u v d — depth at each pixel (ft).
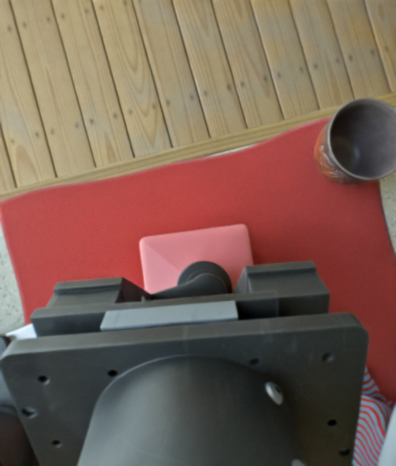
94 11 4.326
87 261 1.190
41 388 0.330
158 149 4.231
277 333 0.308
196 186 1.223
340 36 4.430
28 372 0.322
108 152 4.194
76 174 1.203
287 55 4.377
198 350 0.315
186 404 0.268
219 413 0.264
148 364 0.317
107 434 0.271
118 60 4.248
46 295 1.177
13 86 4.161
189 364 0.306
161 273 0.785
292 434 0.294
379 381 1.232
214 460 0.230
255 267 0.424
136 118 4.231
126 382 0.311
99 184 1.203
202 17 4.333
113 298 0.401
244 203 1.231
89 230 1.195
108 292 0.414
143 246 0.795
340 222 1.249
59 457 0.371
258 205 1.234
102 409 0.308
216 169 1.229
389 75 4.445
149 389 0.289
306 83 4.376
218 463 0.228
